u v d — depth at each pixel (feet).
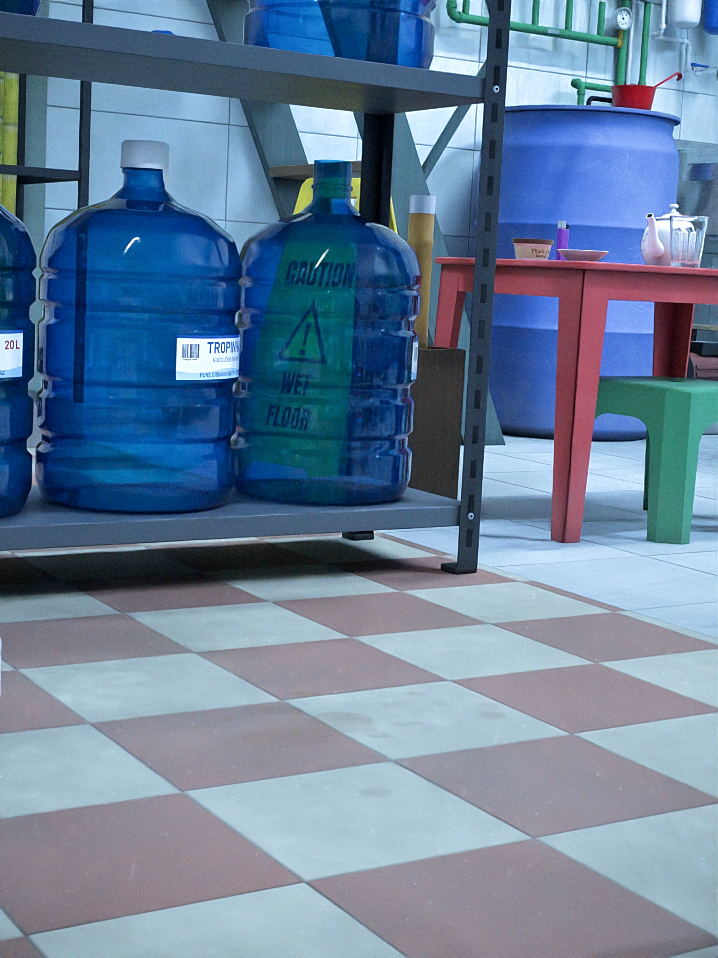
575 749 4.574
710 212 15.269
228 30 13.037
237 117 13.364
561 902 3.440
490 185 6.980
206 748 4.415
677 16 15.366
